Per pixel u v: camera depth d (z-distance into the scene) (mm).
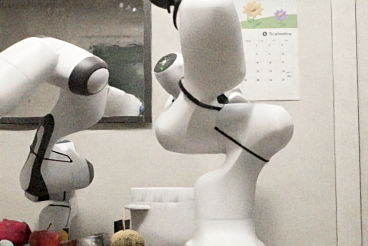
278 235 2115
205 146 1397
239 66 1342
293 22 2158
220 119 1380
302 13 2163
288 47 2152
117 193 2146
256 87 2147
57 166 1870
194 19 1299
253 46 2157
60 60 1610
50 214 1953
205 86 1342
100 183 2151
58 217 1955
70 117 1762
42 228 1953
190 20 1304
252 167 1377
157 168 2147
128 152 2154
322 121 2135
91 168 1913
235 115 1376
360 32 2142
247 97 2146
